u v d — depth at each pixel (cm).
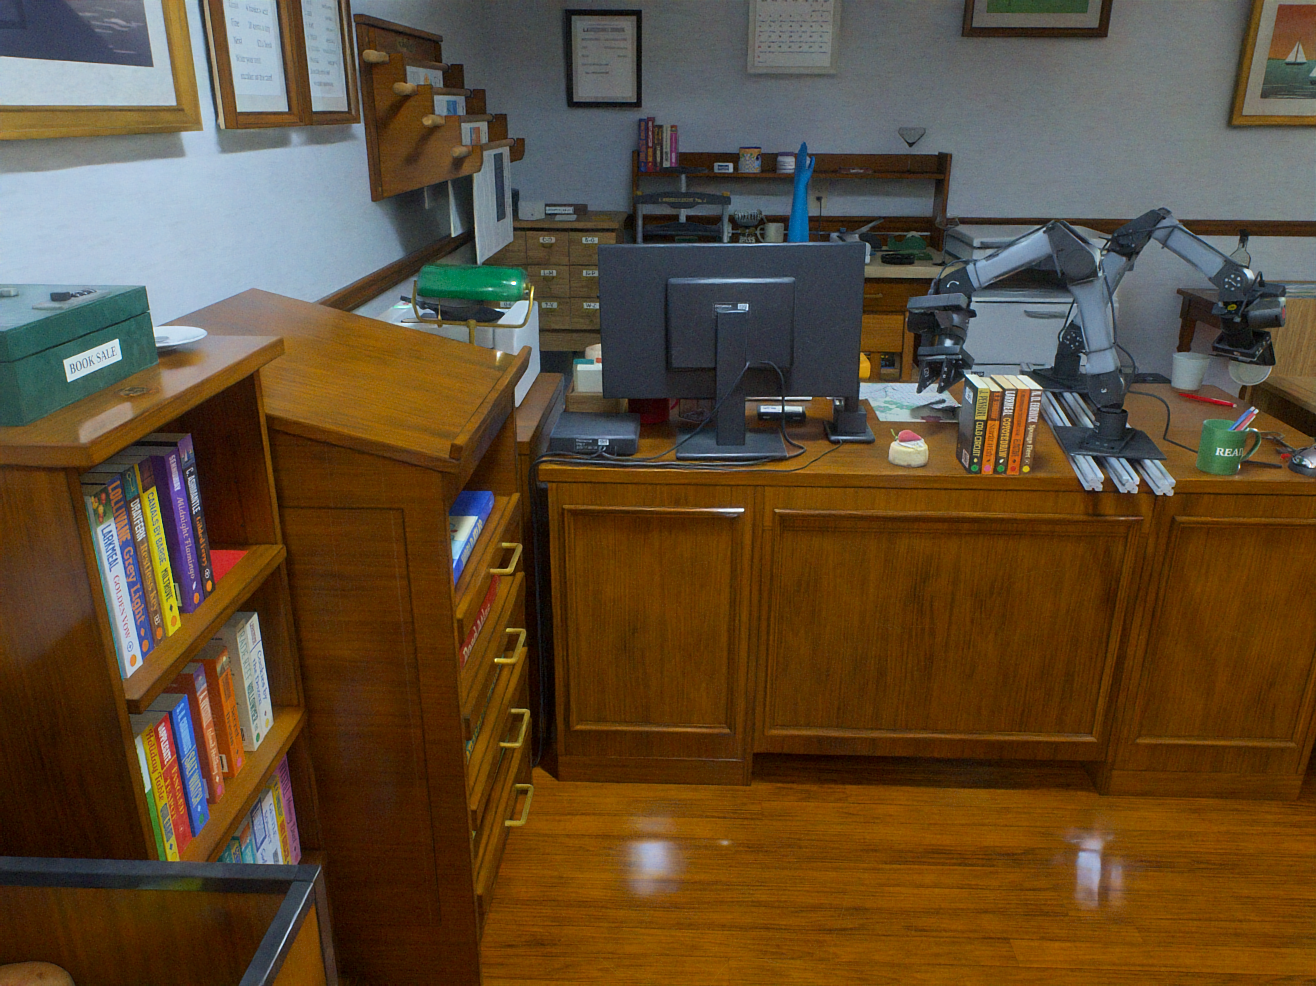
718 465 205.1
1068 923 192.1
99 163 148.1
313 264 231.4
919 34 401.1
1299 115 404.0
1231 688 217.4
